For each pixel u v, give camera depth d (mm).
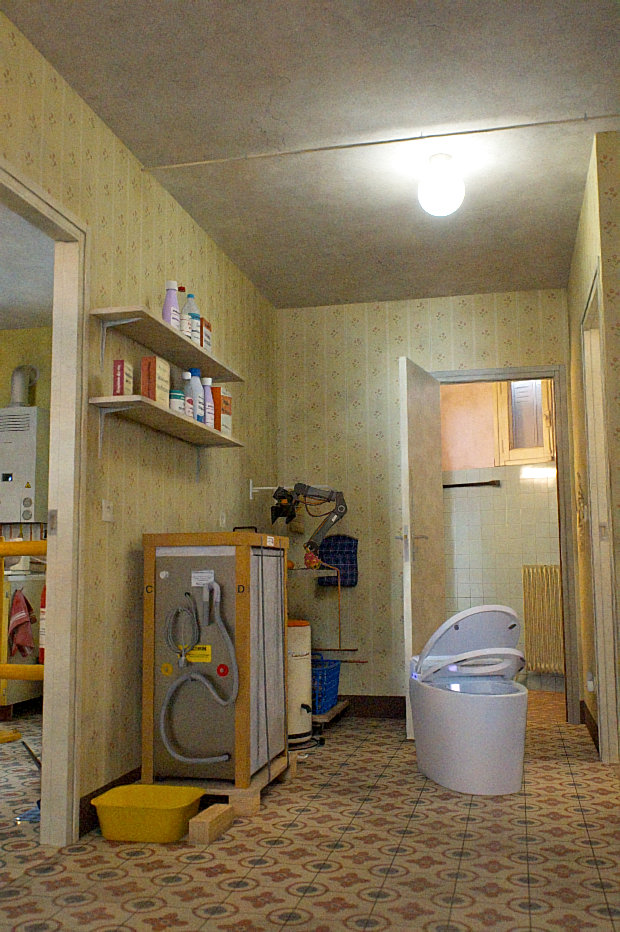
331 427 5611
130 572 3449
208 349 4046
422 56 2937
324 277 5152
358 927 2223
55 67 2984
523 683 6574
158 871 2648
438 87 3127
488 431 6933
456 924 2236
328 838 2960
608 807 3314
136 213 3621
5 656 5307
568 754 4259
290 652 4484
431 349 5522
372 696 5371
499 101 3224
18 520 5760
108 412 3236
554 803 3376
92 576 3138
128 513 3449
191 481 4138
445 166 3623
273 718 3662
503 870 2633
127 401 3125
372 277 5159
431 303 5554
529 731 4866
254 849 2849
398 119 3347
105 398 3135
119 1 2641
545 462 6620
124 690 3361
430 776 3773
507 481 6790
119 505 3373
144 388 3449
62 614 2983
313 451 5620
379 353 5594
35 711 5698
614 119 3360
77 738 2976
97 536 3186
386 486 5491
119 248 3450
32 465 5785
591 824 3097
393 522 5457
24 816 3244
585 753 4279
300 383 5688
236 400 4863
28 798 3513
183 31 2790
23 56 2800
